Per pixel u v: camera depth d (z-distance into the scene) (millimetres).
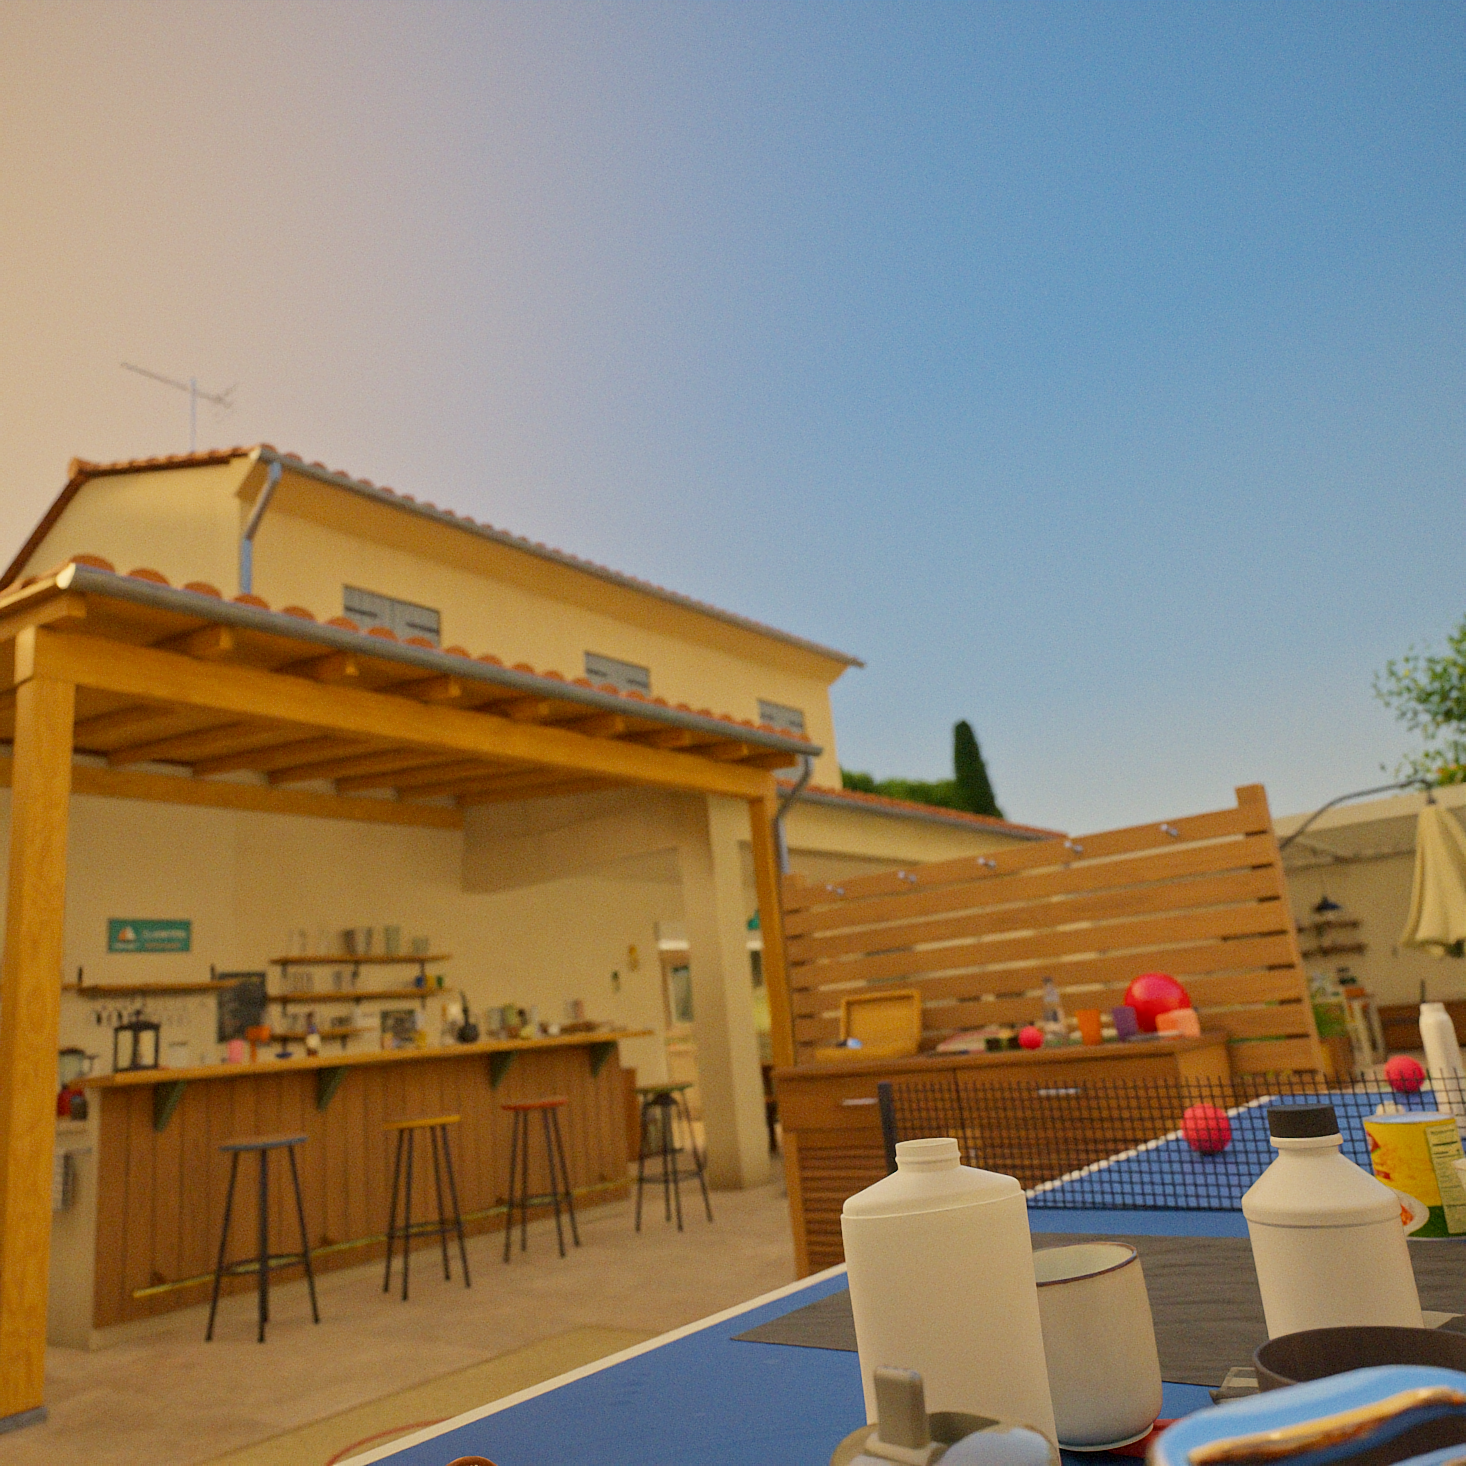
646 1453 692
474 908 9798
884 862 10370
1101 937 3961
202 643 4691
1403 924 15293
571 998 10438
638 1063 10924
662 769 6963
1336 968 15662
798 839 9012
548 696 5841
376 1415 3464
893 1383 364
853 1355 853
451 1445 741
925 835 10673
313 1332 4667
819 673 14902
